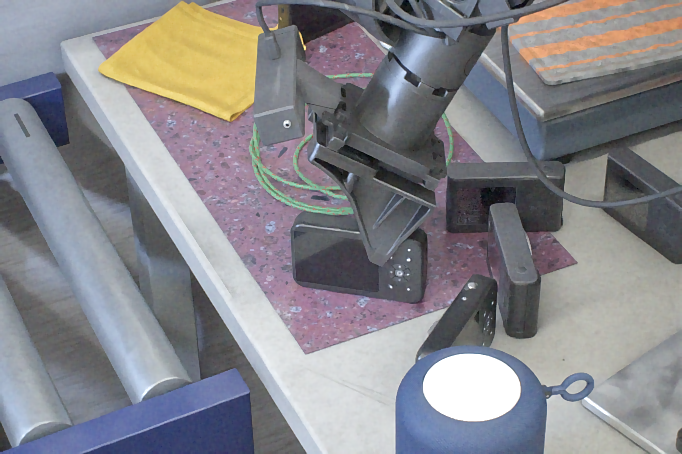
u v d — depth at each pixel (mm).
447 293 1278
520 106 1384
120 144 1463
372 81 1175
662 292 1276
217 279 1300
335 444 1157
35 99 1550
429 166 1177
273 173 1395
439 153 1202
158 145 1443
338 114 1175
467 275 1294
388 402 1188
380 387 1201
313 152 1164
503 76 1378
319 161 1171
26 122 1499
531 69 1383
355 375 1211
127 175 1648
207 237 1341
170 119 1471
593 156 1416
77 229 1374
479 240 1328
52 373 1836
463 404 1015
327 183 1392
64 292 1778
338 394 1196
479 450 997
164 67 1530
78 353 1836
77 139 1672
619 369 1210
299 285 1289
